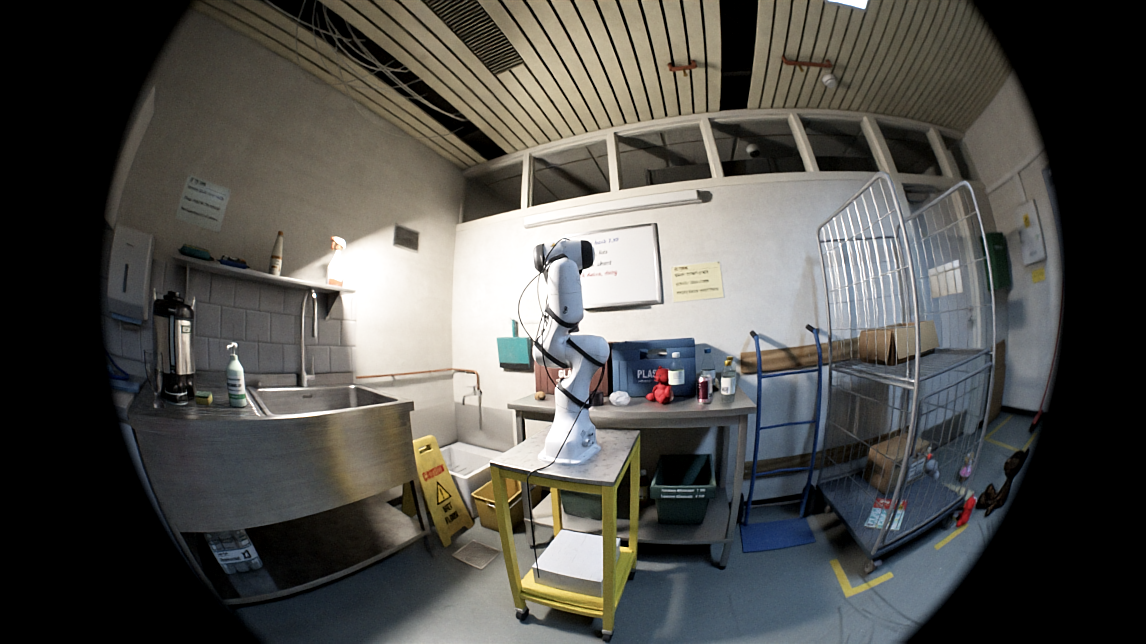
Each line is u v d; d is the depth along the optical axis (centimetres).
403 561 86.0
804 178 150.0
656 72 158.4
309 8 59.5
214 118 44.6
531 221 204.5
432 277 210.0
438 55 120.1
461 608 64.6
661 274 176.2
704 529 100.2
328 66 98.2
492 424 200.6
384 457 92.3
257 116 71.6
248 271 70.6
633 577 90.3
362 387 126.1
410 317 186.1
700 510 105.5
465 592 75.7
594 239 192.9
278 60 70.9
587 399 89.1
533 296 203.5
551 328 93.4
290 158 99.0
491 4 94.4
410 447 108.1
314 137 111.7
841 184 140.2
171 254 34.4
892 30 53.8
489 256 221.7
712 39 114.5
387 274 170.1
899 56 67.5
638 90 162.1
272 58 66.2
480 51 124.5
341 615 32.5
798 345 141.4
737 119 173.7
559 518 106.8
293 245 106.5
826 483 108.1
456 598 70.3
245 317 76.7
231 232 69.6
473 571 92.2
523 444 93.9
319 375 113.7
